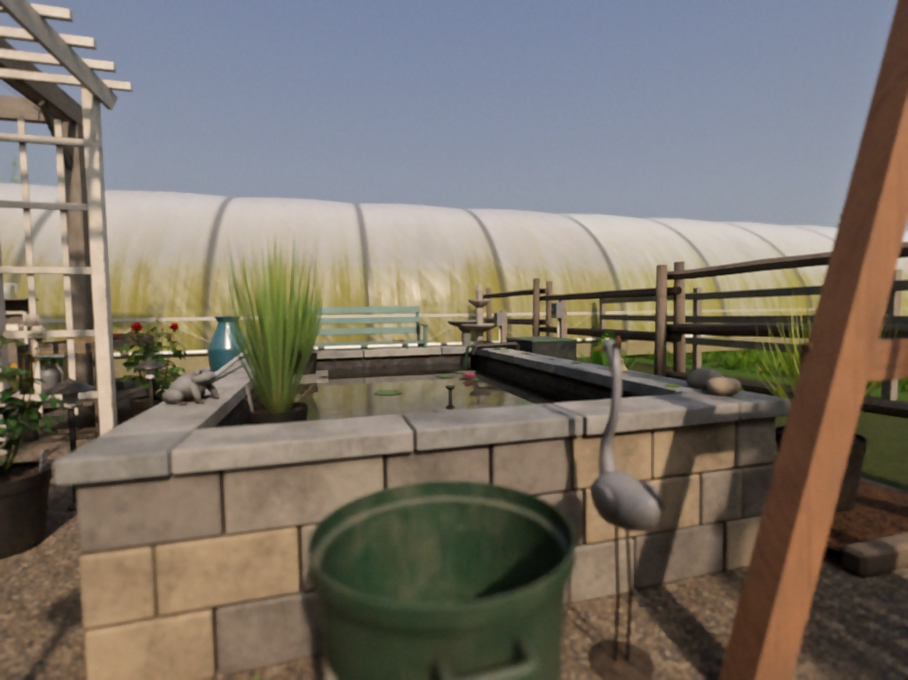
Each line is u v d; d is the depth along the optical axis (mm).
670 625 1169
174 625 988
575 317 8164
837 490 935
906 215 953
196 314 6532
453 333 7518
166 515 976
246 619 1027
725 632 1141
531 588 559
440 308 7504
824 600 1260
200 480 991
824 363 942
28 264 2745
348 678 590
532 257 8404
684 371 3382
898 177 942
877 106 989
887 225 939
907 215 954
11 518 1541
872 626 1155
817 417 926
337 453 1045
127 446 991
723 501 1384
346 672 592
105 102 2837
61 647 1120
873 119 989
